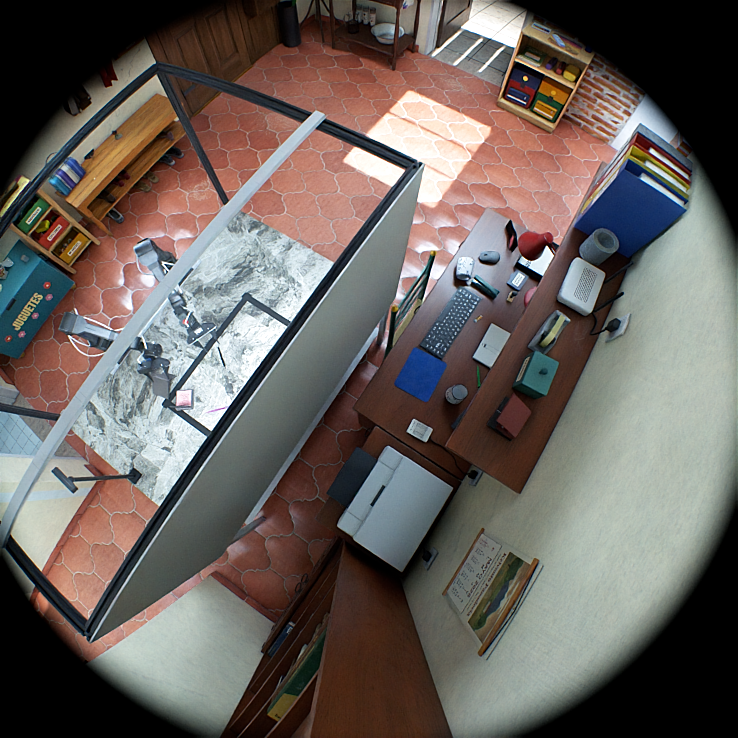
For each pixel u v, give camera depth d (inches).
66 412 30.74
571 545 26.60
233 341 70.11
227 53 116.80
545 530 31.35
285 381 37.54
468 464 64.41
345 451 93.86
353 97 124.34
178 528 32.63
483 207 111.88
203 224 110.96
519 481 40.72
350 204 112.23
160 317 71.48
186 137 120.60
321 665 24.45
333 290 34.85
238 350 69.66
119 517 89.68
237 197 36.08
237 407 31.52
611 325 40.20
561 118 122.77
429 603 44.15
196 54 106.53
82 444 94.36
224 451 32.75
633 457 25.83
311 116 38.83
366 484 58.89
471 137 119.28
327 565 70.75
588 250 45.97
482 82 126.94
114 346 32.25
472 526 47.67
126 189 105.70
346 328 48.75
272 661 54.72
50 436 30.20
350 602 38.55
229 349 69.72
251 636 70.64
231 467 37.41
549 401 42.95
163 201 113.56
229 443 32.78
